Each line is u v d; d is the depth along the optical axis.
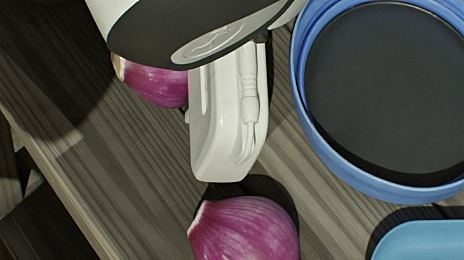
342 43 0.810
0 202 1.309
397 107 0.784
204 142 0.660
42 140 0.758
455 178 0.756
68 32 0.803
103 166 0.751
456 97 0.794
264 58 0.653
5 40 0.795
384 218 0.748
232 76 0.643
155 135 0.766
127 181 0.747
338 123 0.777
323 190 0.755
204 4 0.474
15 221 1.333
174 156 0.759
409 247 0.733
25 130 0.761
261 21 0.528
